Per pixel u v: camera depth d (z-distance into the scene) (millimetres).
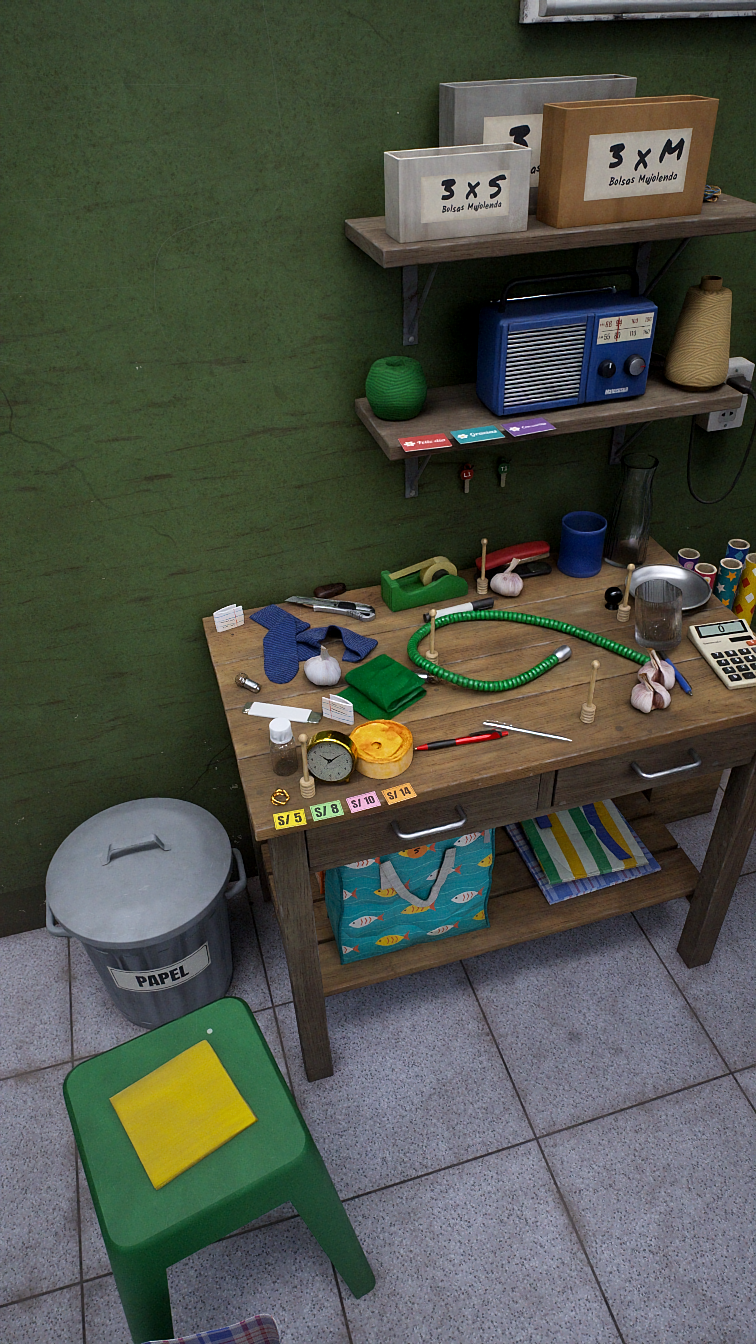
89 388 1330
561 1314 1375
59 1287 1424
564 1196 1512
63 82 1100
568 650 1469
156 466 1432
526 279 1285
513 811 1383
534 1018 1775
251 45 1133
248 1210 1138
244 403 1411
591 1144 1579
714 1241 1447
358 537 1617
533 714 1377
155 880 1589
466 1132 1604
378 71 1190
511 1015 1782
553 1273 1421
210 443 1434
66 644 1576
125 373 1332
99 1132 1180
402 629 1563
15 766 1701
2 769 1696
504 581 1608
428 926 1644
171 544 1520
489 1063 1705
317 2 1125
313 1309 1392
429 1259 1443
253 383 1397
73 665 1606
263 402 1419
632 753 1382
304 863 1307
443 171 1123
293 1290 1413
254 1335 1091
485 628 1558
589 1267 1425
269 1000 1826
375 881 1533
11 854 1829
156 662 1653
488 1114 1628
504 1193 1520
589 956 1883
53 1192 1540
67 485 1408
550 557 1735
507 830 1893
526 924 1717
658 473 1722
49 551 1465
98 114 1131
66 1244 1474
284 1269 1438
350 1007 1808
